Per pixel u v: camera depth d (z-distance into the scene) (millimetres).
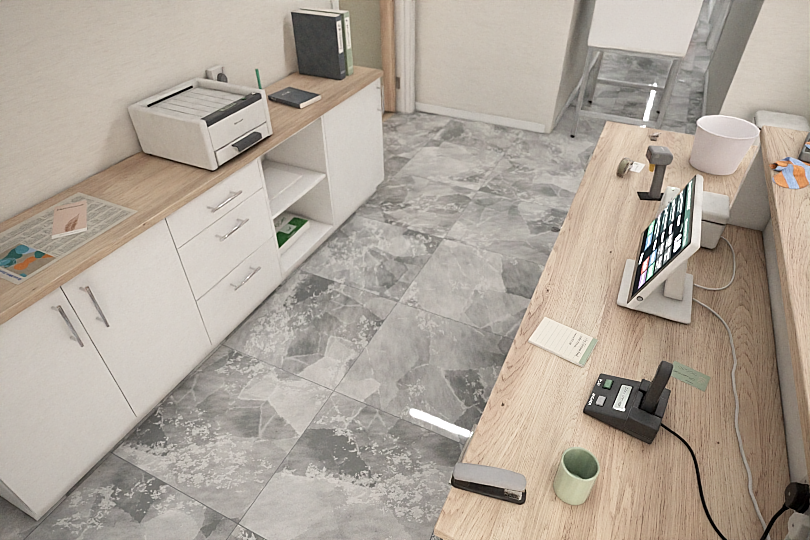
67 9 1685
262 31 2524
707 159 1986
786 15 3004
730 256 1597
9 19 1544
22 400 1467
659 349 1298
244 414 2018
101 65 1838
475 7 3743
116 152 1985
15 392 1441
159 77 2068
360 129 2827
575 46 4017
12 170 1665
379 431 1955
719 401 1173
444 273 2695
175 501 1746
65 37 1702
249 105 1992
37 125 1697
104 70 1853
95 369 1665
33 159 1715
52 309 1475
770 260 1545
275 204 2409
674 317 1364
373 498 1750
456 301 2524
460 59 4017
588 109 4430
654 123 3669
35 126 1693
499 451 1078
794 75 3151
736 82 3304
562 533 946
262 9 2483
